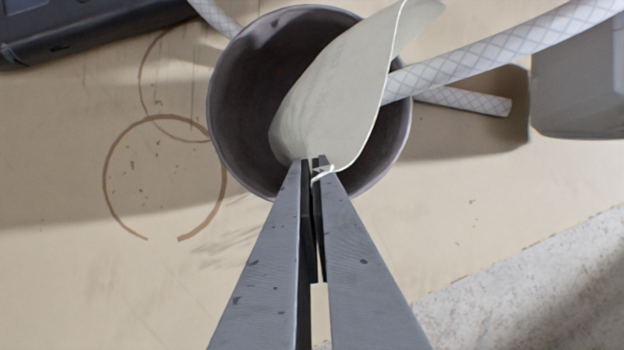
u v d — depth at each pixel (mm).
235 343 56
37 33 210
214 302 218
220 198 220
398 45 144
